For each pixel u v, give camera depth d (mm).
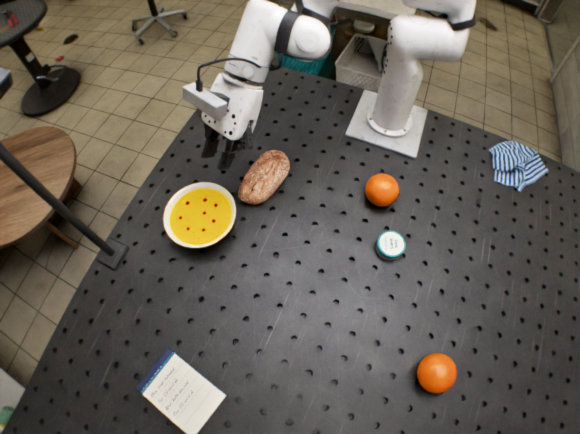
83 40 2454
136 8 2646
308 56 515
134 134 1910
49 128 1429
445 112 1976
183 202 734
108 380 603
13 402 1121
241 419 578
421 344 637
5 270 1517
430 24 600
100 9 2705
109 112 2008
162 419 574
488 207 776
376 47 1738
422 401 586
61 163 1325
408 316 663
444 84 2099
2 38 1507
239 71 533
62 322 654
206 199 736
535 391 577
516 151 848
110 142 1889
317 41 496
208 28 2407
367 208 776
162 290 691
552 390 574
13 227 1184
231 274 707
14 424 548
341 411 584
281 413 584
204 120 611
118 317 663
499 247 728
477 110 1994
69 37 2472
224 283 699
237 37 516
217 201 734
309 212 772
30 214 1211
